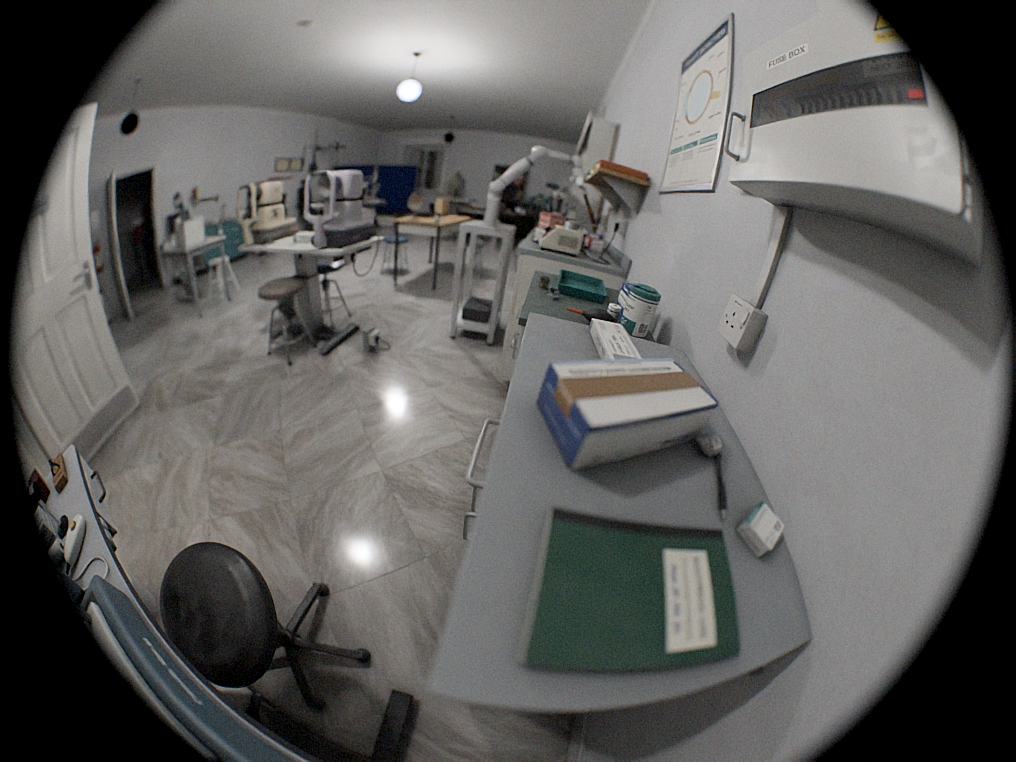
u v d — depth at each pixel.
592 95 3.000
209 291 2.141
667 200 0.924
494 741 0.308
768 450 0.330
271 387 1.389
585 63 2.091
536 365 0.494
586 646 0.139
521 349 0.533
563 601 0.174
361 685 0.394
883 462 0.113
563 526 0.237
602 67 2.087
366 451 1.222
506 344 1.658
